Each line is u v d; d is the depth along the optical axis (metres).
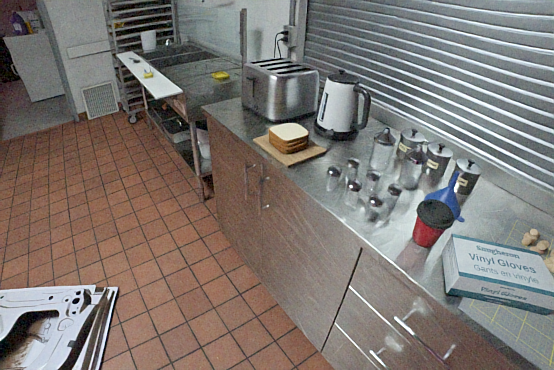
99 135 2.950
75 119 3.303
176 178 2.359
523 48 0.709
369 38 1.147
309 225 0.917
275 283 1.316
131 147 2.745
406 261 0.637
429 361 0.646
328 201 0.804
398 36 1.033
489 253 0.562
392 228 0.723
